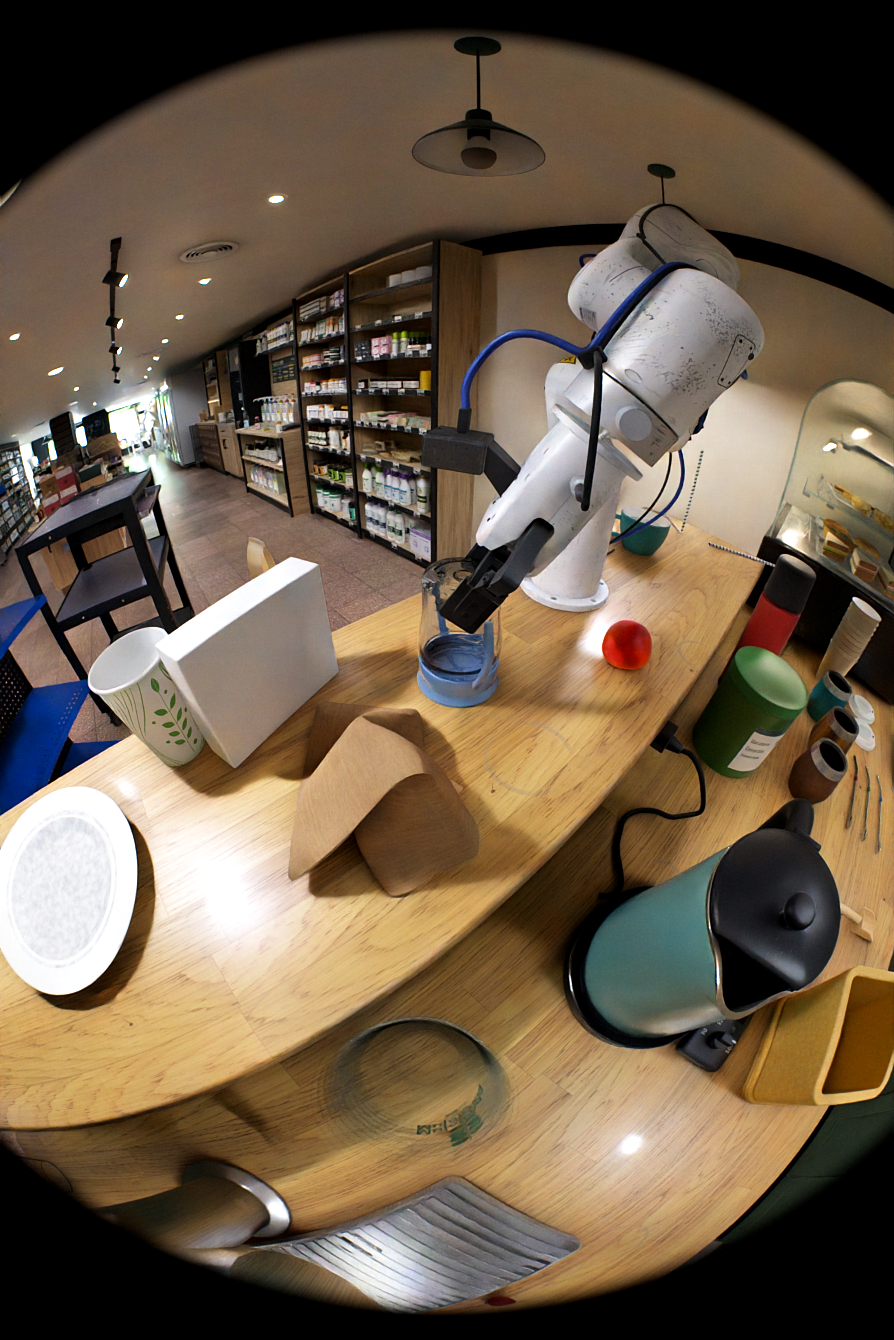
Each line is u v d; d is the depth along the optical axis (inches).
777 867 6.77
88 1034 4.61
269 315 119.15
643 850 16.03
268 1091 7.90
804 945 5.10
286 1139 6.31
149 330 81.86
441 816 9.16
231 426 168.64
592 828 17.08
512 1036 10.37
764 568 28.99
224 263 48.13
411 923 9.04
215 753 12.81
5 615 32.03
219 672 10.62
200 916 8.50
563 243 43.21
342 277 70.48
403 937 8.74
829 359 25.84
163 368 189.73
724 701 17.78
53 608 100.54
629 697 15.22
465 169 12.27
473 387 77.70
